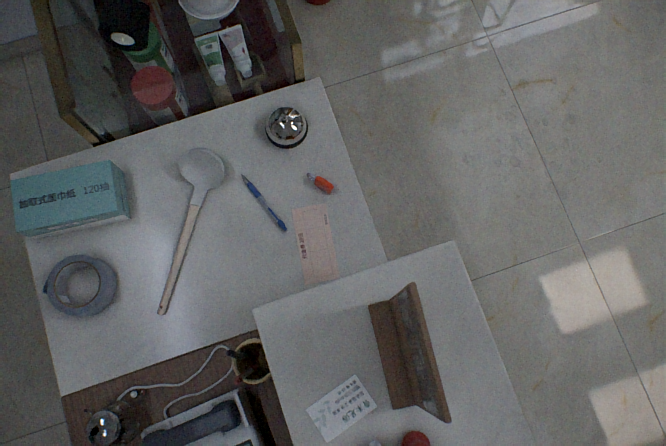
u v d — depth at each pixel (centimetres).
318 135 118.0
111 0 101.3
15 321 188.5
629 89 206.8
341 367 83.7
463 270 86.8
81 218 106.7
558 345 186.9
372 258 112.4
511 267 192.6
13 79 207.4
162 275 111.7
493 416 82.2
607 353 186.4
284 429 105.4
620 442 180.4
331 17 213.0
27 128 203.3
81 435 105.2
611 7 214.0
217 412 97.4
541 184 198.9
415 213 196.6
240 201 114.9
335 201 115.0
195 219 113.3
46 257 112.4
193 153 113.2
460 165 200.4
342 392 82.8
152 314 110.0
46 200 107.2
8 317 188.8
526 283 191.4
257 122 118.6
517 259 193.2
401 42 210.8
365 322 85.1
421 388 71.6
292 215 114.2
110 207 106.9
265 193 115.3
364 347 84.3
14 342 187.0
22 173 116.2
